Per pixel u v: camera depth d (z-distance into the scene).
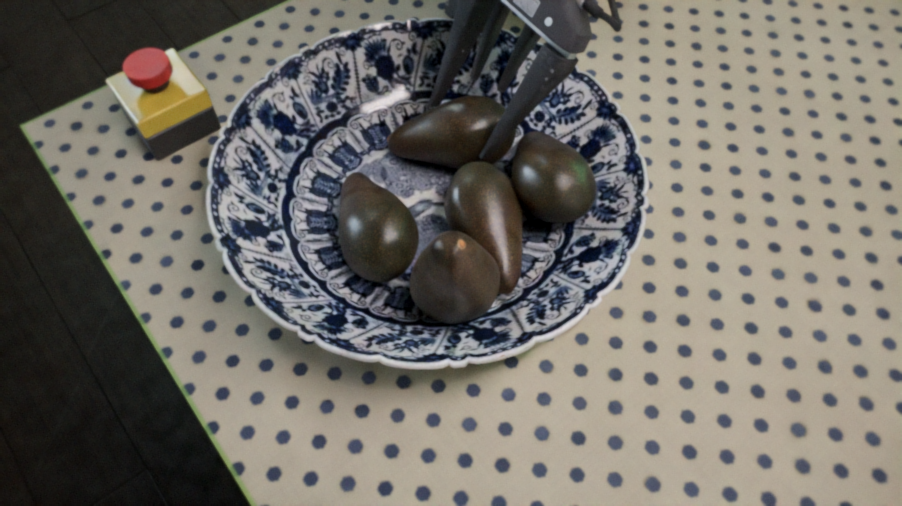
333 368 0.567
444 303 0.505
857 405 0.553
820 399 0.555
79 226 1.497
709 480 0.523
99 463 1.241
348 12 0.785
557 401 0.554
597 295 0.517
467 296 0.498
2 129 1.634
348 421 0.544
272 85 0.631
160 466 1.238
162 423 1.278
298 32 0.768
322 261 0.594
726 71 0.741
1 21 1.823
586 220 0.595
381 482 0.521
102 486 1.220
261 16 0.781
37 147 0.683
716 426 0.544
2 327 1.375
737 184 0.664
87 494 1.213
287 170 0.628
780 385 0.561
